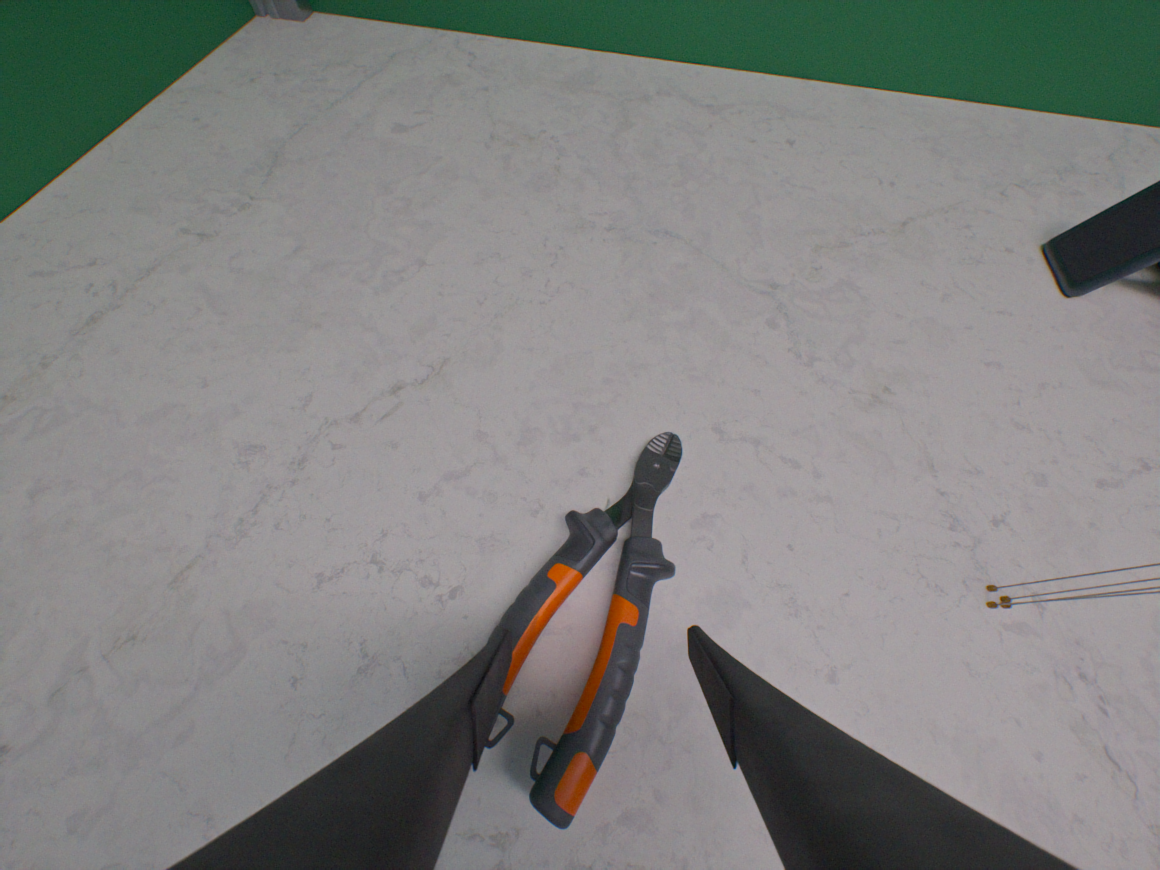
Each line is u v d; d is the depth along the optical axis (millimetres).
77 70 369
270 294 316
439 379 286
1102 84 428
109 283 317
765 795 87
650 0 445
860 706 208
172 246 336
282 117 418
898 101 458
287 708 202
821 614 226
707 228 360
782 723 93
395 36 496
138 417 268
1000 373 300
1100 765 200
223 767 191
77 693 203
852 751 83
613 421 275
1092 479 265
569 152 403
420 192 372
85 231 341
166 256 331
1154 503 259
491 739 198
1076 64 420
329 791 77
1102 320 324
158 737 196
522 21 483
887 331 314
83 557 230
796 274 338
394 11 500
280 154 391
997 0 395
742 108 445
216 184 370
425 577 230
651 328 310
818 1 420
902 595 231
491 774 193
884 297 329
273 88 440
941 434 277
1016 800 193
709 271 338
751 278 335
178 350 292
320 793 77
